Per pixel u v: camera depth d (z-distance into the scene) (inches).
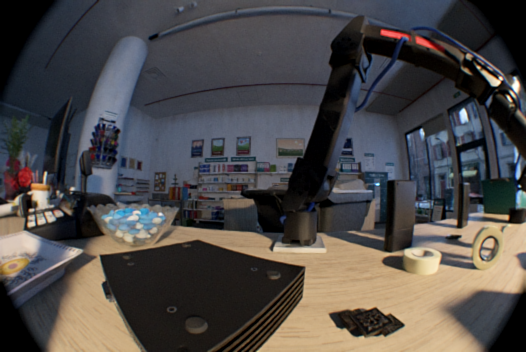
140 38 80.62
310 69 145.46
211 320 2.46
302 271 4.95
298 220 11.06
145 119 222.34
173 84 160.96
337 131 9.69
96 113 69.42
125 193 92.08
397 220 8.52
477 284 2.03
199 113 238.67
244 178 211.67
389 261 7.37
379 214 188.35
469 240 5.96
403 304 3.59
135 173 211.54
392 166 206.14
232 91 191.21
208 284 3.87
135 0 41.84
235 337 2.27
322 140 10.27
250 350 2.50
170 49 105.45
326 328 3.54
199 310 2.72
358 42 7.57
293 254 10.28
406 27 59.66
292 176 11.48
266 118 227.77
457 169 98.35
